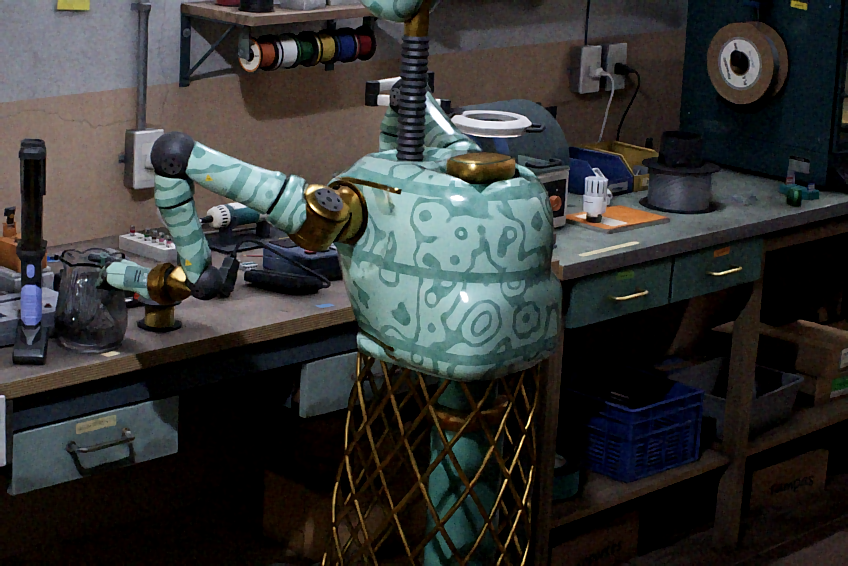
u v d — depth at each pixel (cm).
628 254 430.2
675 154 469.8
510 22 483.2
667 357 544.3
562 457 458.2
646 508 515.2
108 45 399.6
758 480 514.6
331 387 370.8
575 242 435.2
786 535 501.1
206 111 421.3
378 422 418.2
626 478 462.3
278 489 415.9
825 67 493.2
